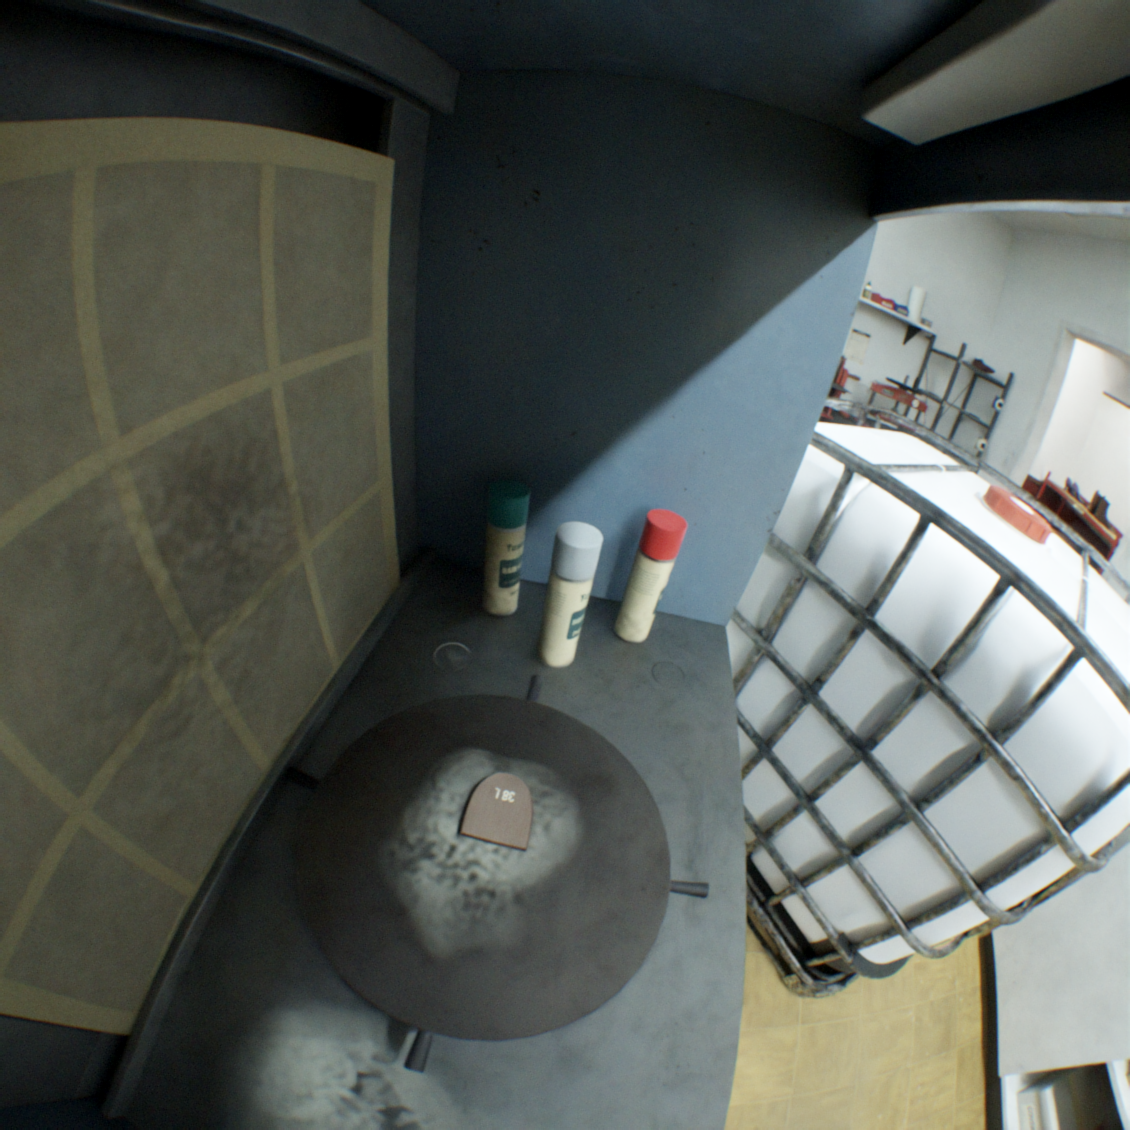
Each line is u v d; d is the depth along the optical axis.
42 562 0.145
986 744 0.464
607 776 0.421
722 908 0.358
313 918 0.274
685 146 0.338
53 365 0.123
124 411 0.180
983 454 2.085
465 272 0.471
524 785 0.395
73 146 0.064
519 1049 0.245
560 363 0.518
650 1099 0.207
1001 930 0.713
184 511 0.247
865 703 0.710
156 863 0.232
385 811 0.362
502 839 0.351
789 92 0.236
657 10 0.159
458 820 0.367
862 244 0.348
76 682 0.174
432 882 0.319
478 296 0.486
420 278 0.483
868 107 0.173
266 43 0.126
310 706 0.461
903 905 0.598
